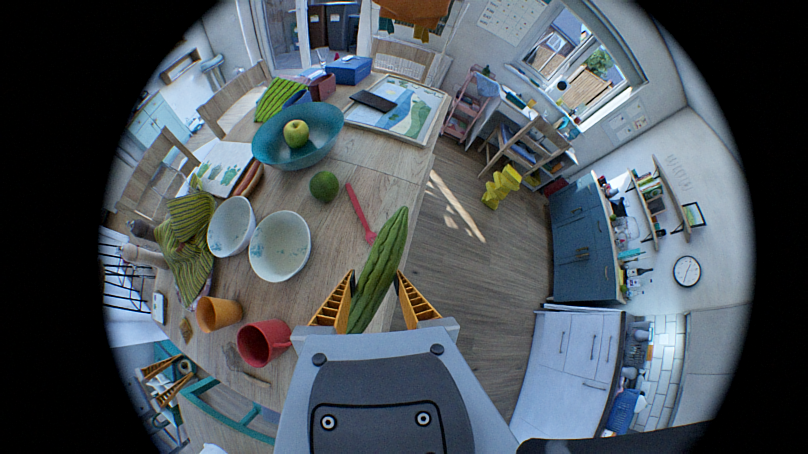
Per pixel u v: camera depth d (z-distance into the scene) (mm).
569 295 1255
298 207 329
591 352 746
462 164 1543
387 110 453
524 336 1365
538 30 453
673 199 430
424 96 557
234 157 257
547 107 1098
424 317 115
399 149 453
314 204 344
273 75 963
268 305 266
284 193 321
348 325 172
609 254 936
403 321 1067
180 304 143
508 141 1101
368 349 60
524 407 1095
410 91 537
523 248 1570
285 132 271
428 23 425
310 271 315
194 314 165
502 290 1373
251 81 249
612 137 946
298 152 335
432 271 1204
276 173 318
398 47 533
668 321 425
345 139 403
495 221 1509
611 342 645
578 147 1342
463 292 1248
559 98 943
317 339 58
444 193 1384
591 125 1000
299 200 332
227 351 193
